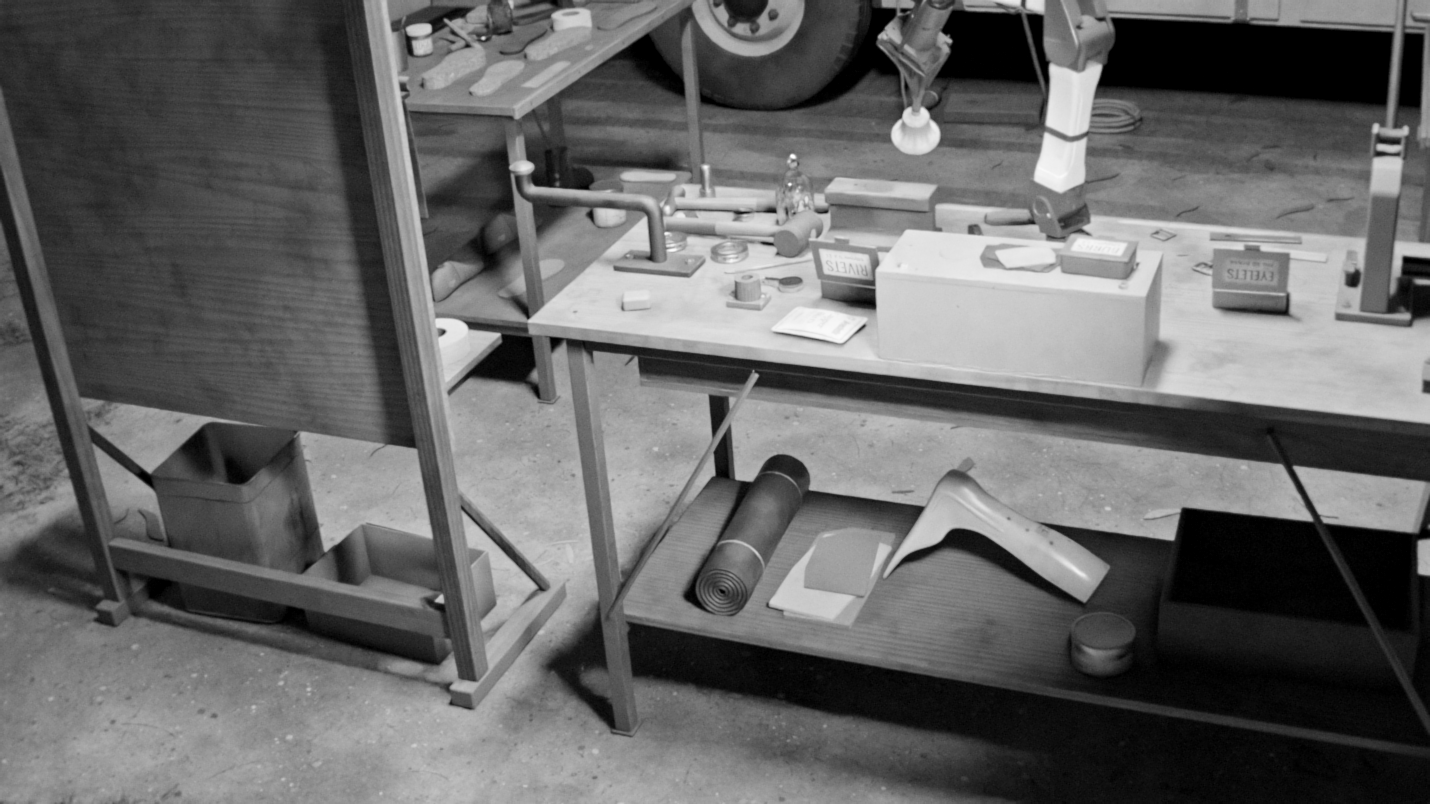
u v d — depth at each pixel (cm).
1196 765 278.1
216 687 320.1
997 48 665.3
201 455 347.2
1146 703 256.7
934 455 379.3
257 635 335.2
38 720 313.8
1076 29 235.5
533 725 303.0
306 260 285.4
